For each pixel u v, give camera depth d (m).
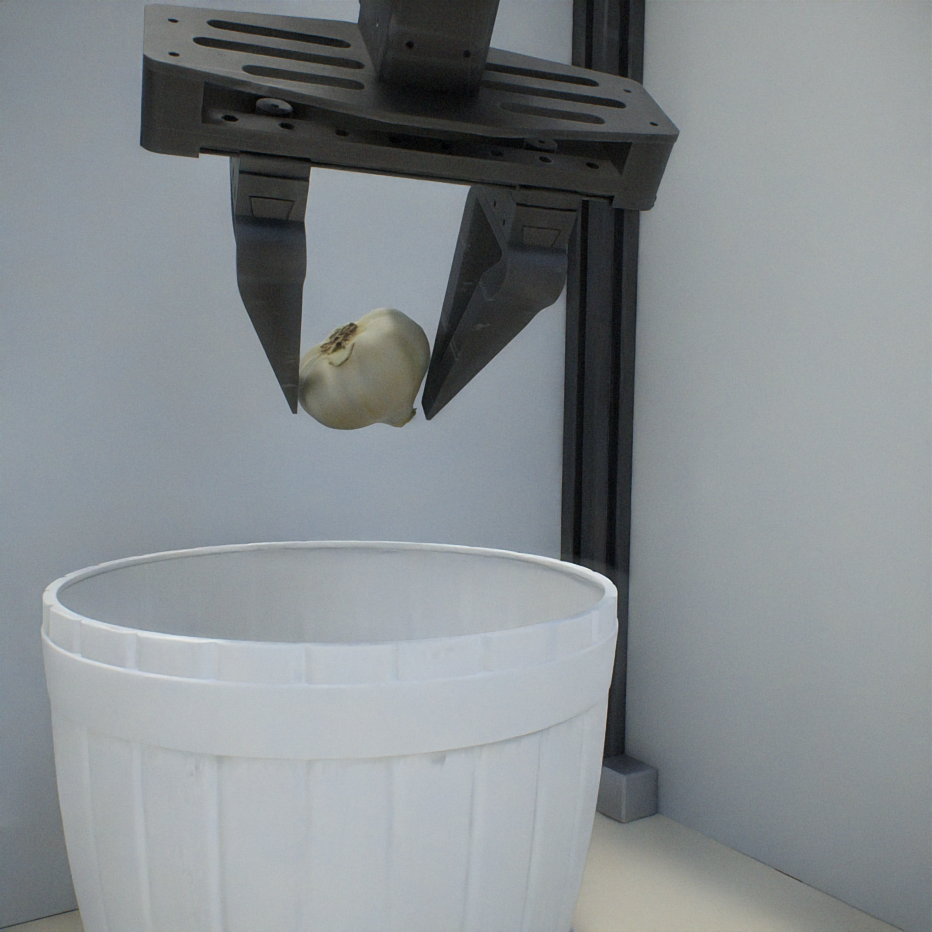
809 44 0.518
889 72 0.483
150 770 0.308
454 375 0.359
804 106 0.521
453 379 0.360
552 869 0.342
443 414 0.588
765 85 0.541
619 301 0.617
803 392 0.526
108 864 0.324
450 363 0.357
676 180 0.593
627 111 0.320
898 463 0.484
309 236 0.537
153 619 0.443
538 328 0.620
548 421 0.628
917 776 0.480
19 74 0.458
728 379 0.566
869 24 0.491
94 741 0.321
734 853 0.566
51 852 0.487
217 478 0.518
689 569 0.592
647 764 0.619
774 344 0.540
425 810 0.307
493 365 0.604
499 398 0.608
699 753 0.590
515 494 0.618
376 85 0.290
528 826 0.328
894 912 0.492
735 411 0.562
